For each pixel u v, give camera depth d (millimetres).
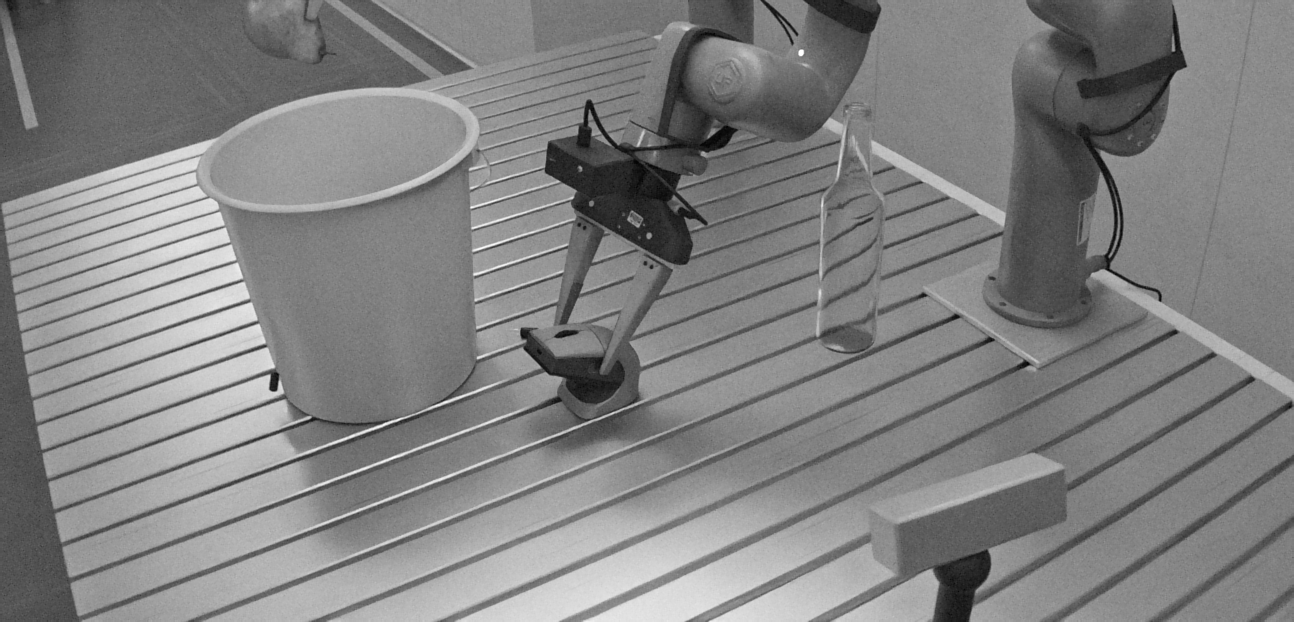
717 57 1007
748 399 1180
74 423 1185
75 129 4046
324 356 1114
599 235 1149
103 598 968
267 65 4446
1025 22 2732
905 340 1268
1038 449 1100
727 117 1003
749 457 1104
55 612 2039
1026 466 517
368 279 1065
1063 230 1195
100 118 4117
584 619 954
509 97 1877
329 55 4488
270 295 1087
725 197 1553
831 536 1010
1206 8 2264
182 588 979
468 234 1157
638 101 1076
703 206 1526
